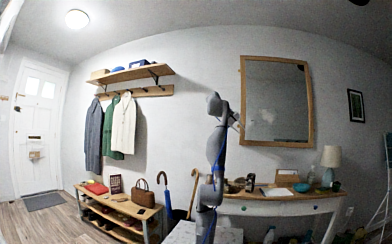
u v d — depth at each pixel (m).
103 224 1.190
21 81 0.955
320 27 0.861
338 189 0.673
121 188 1.401
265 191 0.876
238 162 1.158
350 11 0.452
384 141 0.705
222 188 0.574
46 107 1.521
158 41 1.410
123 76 1.342
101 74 1.341
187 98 1.289
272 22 1.050
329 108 0.962
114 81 1.472
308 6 0.683
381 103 0.727
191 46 1.307
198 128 1.252
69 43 1.235
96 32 1.196
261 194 0.842
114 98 1.445
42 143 1.475
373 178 0.738
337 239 0.606
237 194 0.858
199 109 1.257
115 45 1.556
